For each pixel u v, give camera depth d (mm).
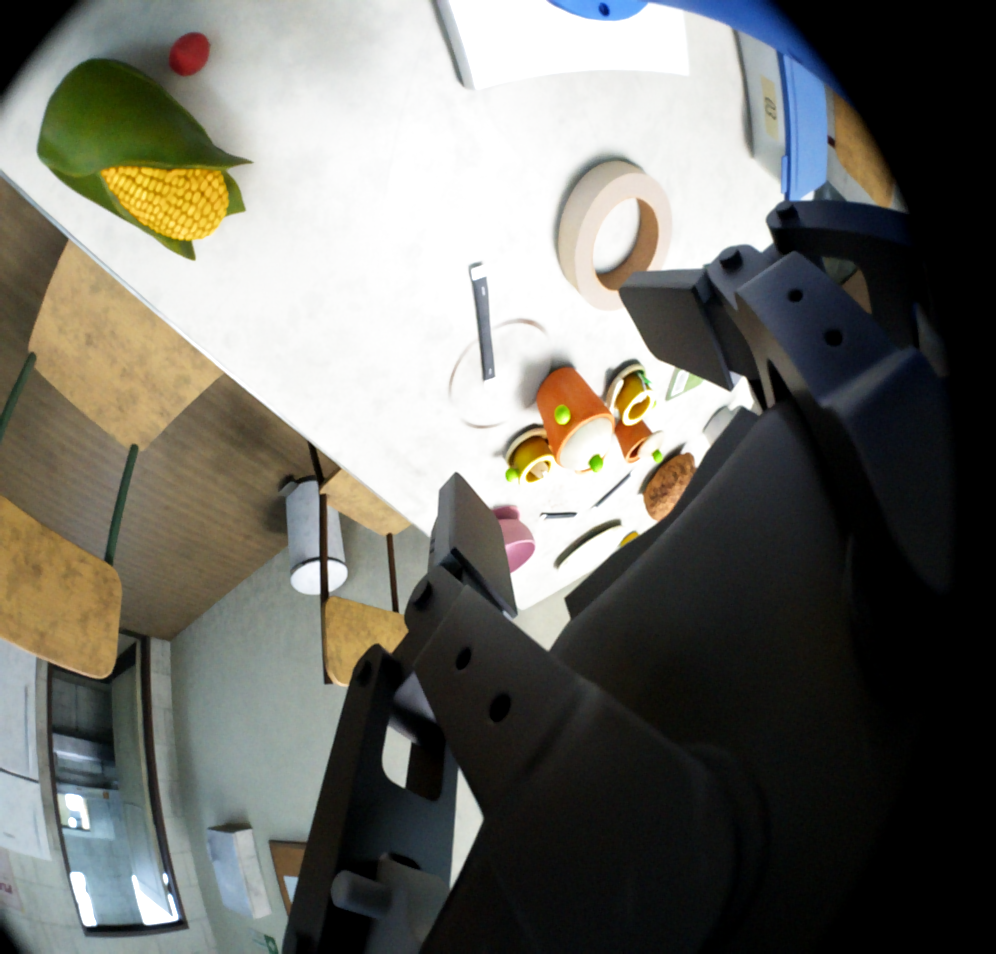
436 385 310
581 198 184
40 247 335
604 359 340
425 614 62
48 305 248
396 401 310
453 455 395
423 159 162
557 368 334
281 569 1790
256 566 1874
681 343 62
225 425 1115
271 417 1172
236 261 172
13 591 215
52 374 325
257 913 1091
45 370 309
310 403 280
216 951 1185
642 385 343
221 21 58
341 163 151
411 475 400
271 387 254
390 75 117
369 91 122
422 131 147
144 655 2065
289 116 119
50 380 328
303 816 1287
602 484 583
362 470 367
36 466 760
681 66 85
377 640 844
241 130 114
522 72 112
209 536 1535
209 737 1751
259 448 1257
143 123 61
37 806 492
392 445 353
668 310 59
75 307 287
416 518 474
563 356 323
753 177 154
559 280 253
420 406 324
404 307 241
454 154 162
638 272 70
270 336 222
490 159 168
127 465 504
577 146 163
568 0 67
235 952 1154
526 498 529
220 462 1230
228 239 159
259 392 253
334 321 232
